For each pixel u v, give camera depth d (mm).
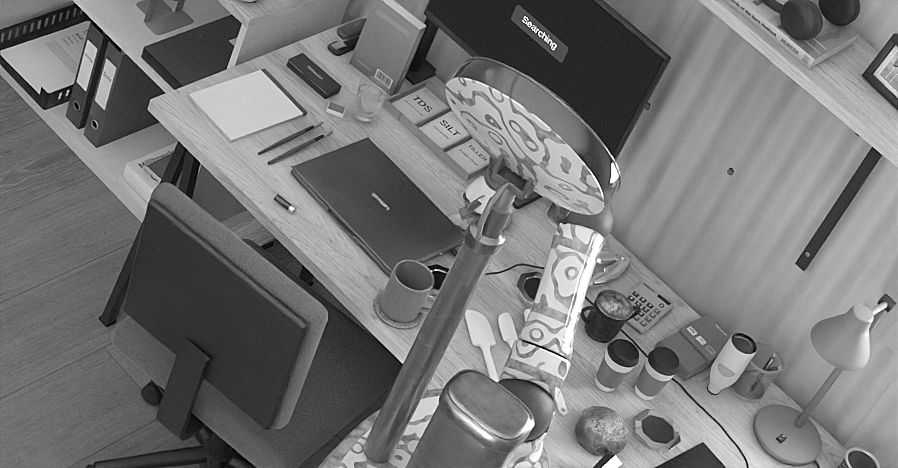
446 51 4093
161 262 3336
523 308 3665
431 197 3807
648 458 3488
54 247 4360
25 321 4169
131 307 3471
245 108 3795
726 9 3264
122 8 4359
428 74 4082
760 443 3608
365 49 3983
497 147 2579
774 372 3633
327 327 3818
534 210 3889
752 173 3644
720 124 3673
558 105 2424
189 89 3791
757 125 3614
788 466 3600
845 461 3636
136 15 4359
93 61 4414
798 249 3641
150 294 3409
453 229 3726
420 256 3637
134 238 4470
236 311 3272
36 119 4645
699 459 3518
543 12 3632
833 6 3287
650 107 3776
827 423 3752
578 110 3661
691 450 3528
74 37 4787
